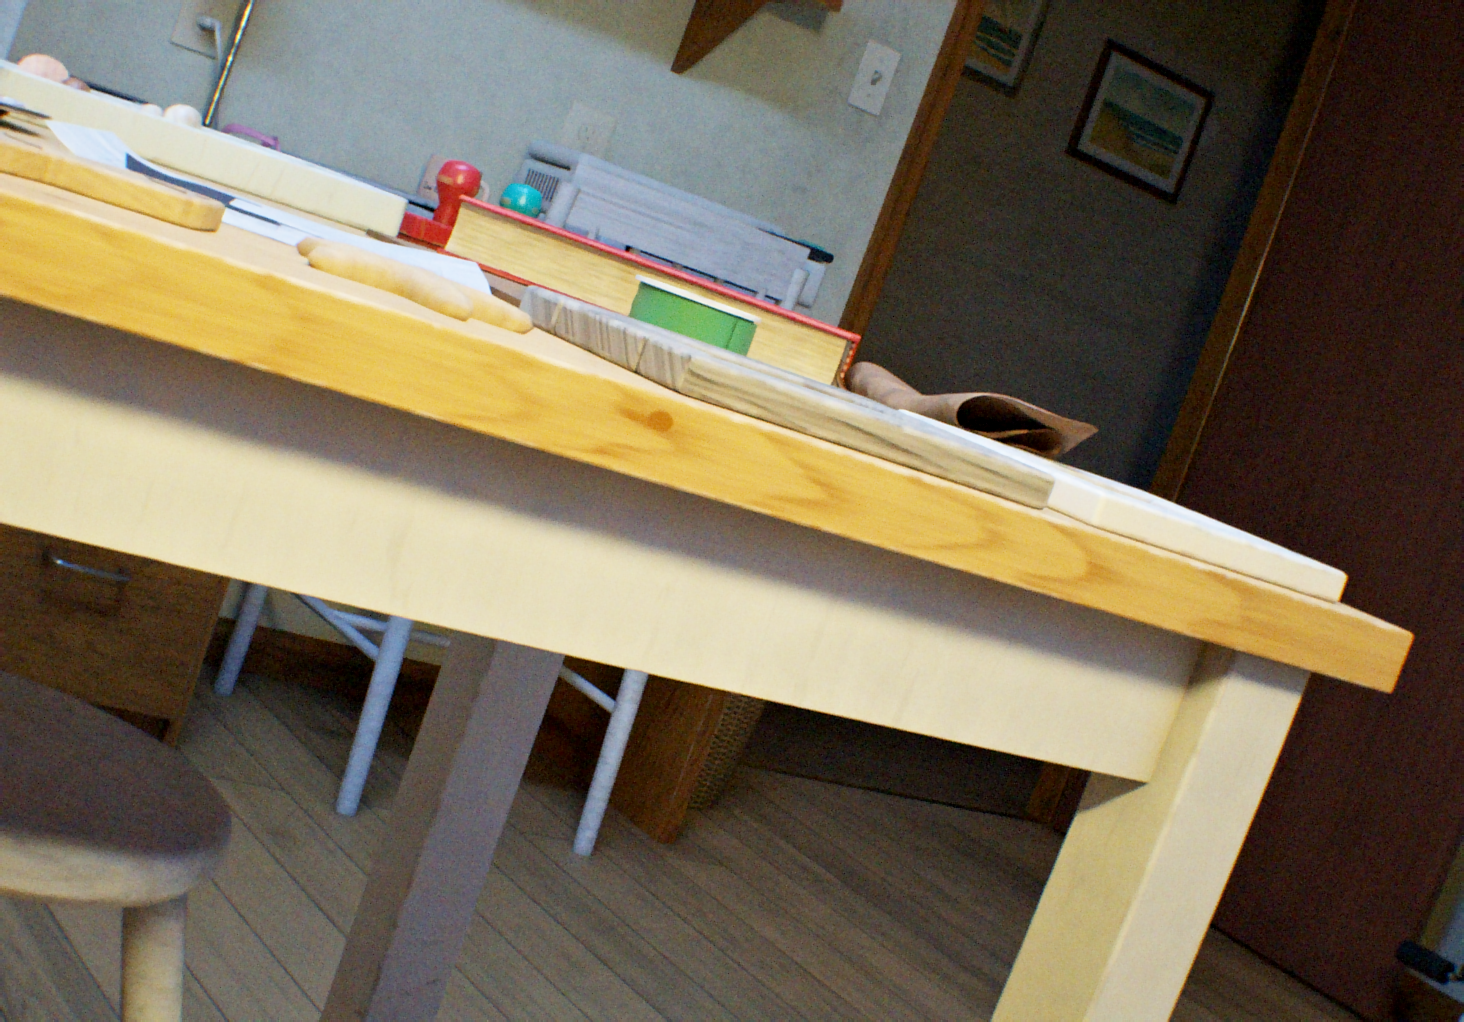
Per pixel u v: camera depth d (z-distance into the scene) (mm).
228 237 798
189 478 752
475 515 815
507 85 3300
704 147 3510
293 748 3026
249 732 3022
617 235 2765
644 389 792
